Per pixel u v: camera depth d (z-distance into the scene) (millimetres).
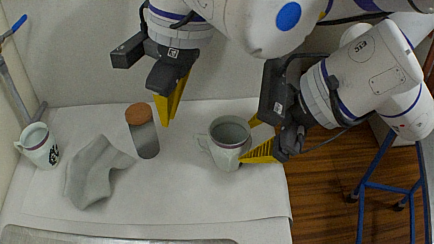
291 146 425
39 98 689
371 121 1889
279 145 439
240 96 724
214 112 689
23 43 562
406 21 416
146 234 482
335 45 2054
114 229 485
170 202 527
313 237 1373
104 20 553
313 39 2020
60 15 528
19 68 593
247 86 702
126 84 680
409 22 414
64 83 662
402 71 300
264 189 540
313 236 1377
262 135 630
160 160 594
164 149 614
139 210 514
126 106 707
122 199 529
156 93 407
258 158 471
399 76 306
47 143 528
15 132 581
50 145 534
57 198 522
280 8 226
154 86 399
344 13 309
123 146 619
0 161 511
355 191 1412
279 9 226
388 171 1632
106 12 540
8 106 551
